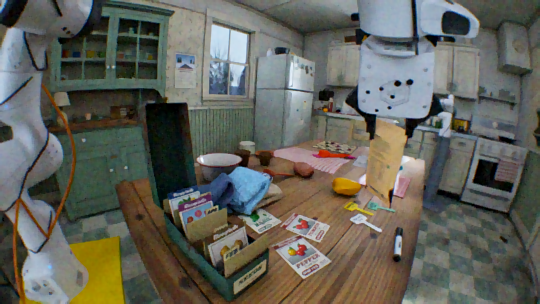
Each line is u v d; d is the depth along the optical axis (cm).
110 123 139.5
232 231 33.0
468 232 132.3
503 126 170.8
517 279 55.4
